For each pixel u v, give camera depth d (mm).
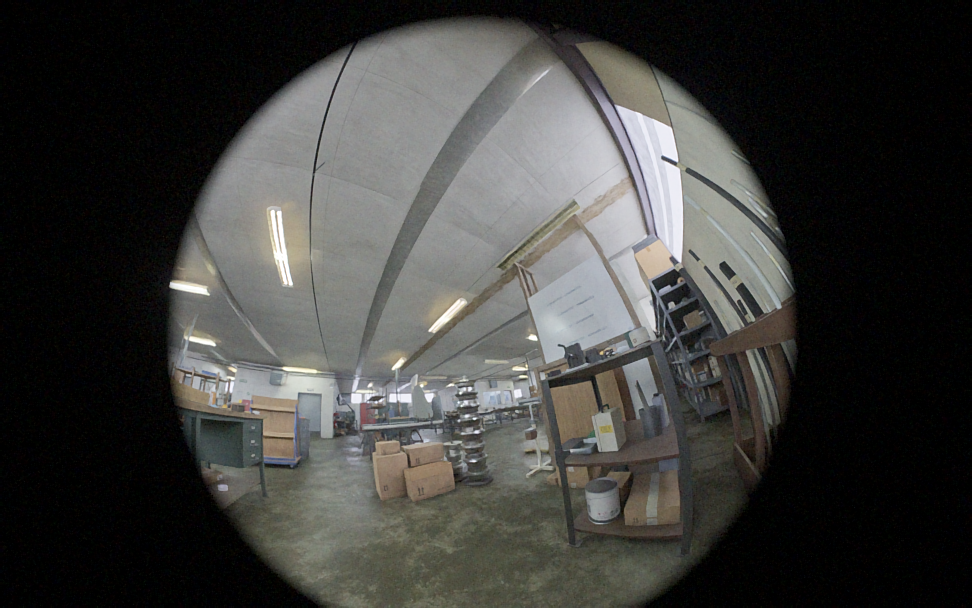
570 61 563
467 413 2082
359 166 1346
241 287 2004
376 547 655
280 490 1019
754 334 246
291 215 1484
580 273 2183
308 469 1932
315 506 966
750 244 386
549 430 1984
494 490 1522
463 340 6321
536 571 471
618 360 792
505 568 526
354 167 1336
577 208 2045
